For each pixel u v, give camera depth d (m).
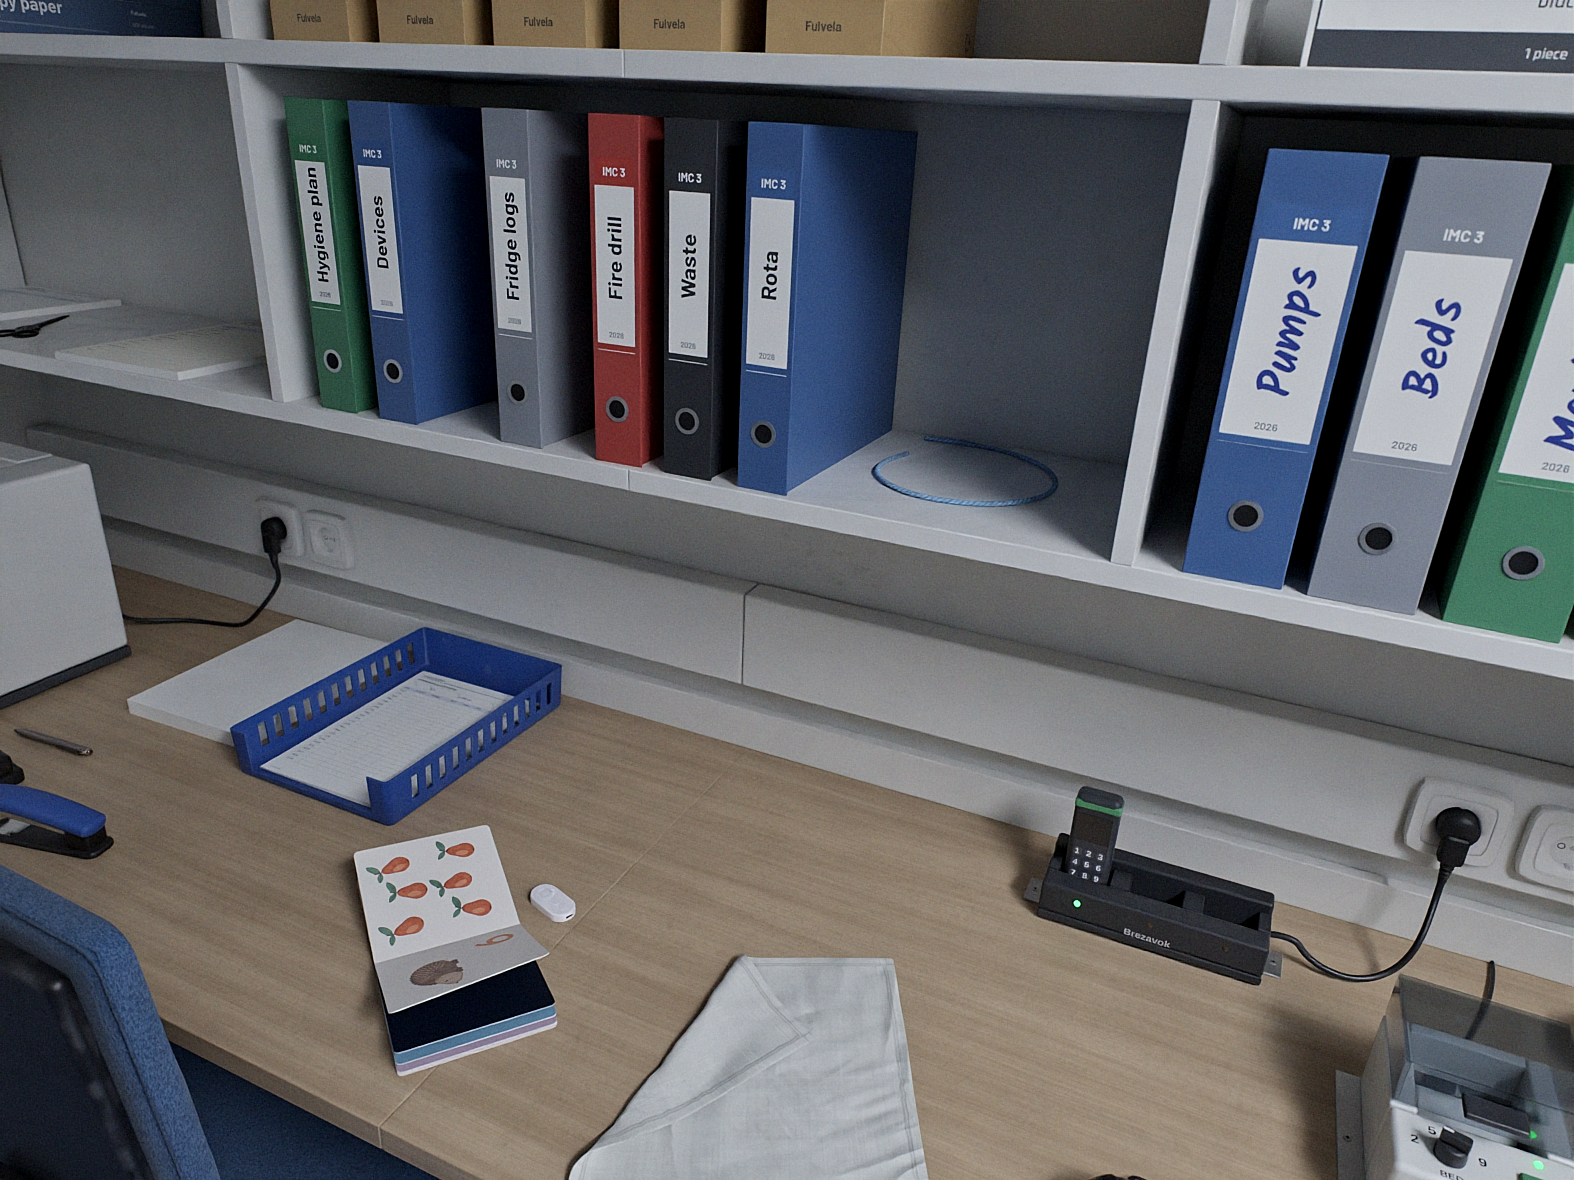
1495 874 1.086
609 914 1.147
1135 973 1.105
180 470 1.722
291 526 1.640
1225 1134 0.929
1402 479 0.773
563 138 1.024
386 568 1.602
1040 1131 0.922
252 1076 0.954
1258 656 1.158
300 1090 0.927
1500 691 1.071
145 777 1.334
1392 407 0.760
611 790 1.359
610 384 1.026
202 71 1.470
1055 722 1.232
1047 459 1.149
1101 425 1.144
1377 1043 0.951
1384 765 1.095
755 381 0.961
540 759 1.417
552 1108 0.919
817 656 1.337
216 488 1.701
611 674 1.525
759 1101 0.935
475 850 1.180
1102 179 1.062
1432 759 1.073
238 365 1.346
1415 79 0.684
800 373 0.967
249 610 1.786
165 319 1.618
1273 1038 1.033
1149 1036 1.028
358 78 1.205
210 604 1.800
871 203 1.033
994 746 1.276
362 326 1.162
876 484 1.035
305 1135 1.202
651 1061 0.970
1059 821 1.305
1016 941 1.140
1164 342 0.799
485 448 1.104
